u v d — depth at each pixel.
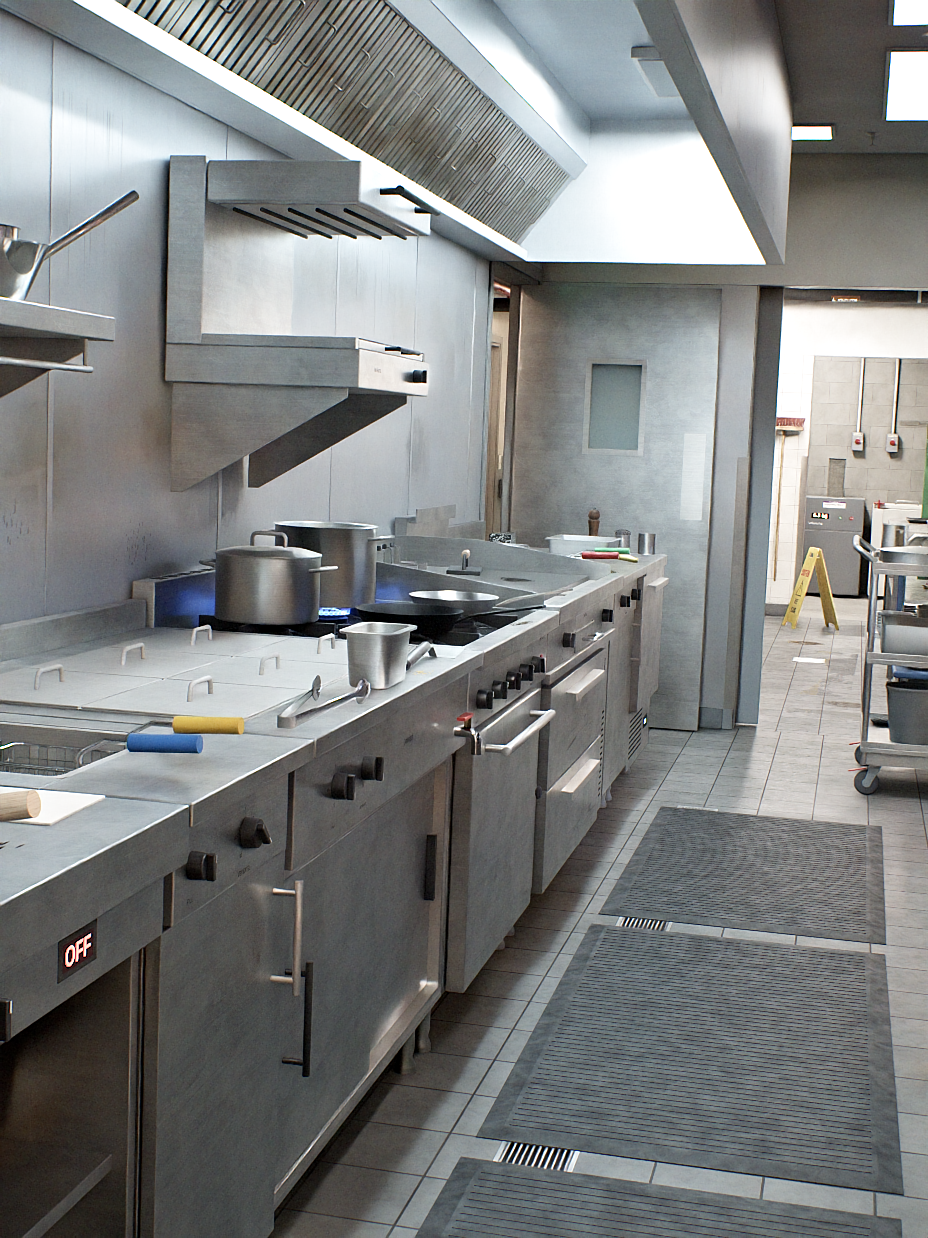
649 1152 3.163
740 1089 3.482
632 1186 3.009
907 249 7.587
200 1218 2.184
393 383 3.918
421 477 6.044
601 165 6.729
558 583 5.195
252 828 2.208
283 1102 2.574
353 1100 2.943
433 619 3.663
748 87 4.326
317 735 2.435
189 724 2.268
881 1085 3.542
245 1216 2.357
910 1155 3.212
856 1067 3.630
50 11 2.983
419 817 3.386
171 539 3.873
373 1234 2.808
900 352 13.111
